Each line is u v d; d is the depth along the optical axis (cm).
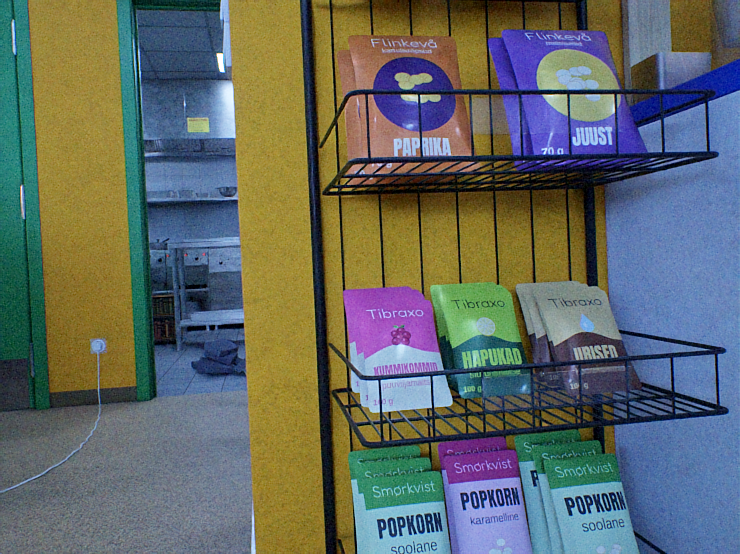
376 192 101.8
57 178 328.2
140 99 341.5
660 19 111.2
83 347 330.8
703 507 91.4
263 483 103.4
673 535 98.5
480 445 106.1
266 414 103.4
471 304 96.7
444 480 103.8
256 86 102.8
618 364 91.2
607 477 96.2
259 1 102.8
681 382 94.7
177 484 201.6
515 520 96.1
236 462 221.4
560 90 73.3
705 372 89.5
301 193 104.2
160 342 609.2
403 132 86.1
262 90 103.0
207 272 701.5
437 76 90.1
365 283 106.1
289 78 103.7
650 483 103.7
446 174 82.2
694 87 89.0
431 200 107.9
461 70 108.7
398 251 107.0
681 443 95.5
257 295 103.0
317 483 104.9
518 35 91.8
